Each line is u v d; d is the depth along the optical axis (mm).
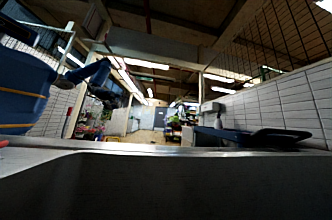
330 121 281
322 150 270
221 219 131
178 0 1278
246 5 1095
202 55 1564
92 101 2951
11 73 374
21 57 418
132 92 3224
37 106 470
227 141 737
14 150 102
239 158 162
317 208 170
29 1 1247
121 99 5235
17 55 405
